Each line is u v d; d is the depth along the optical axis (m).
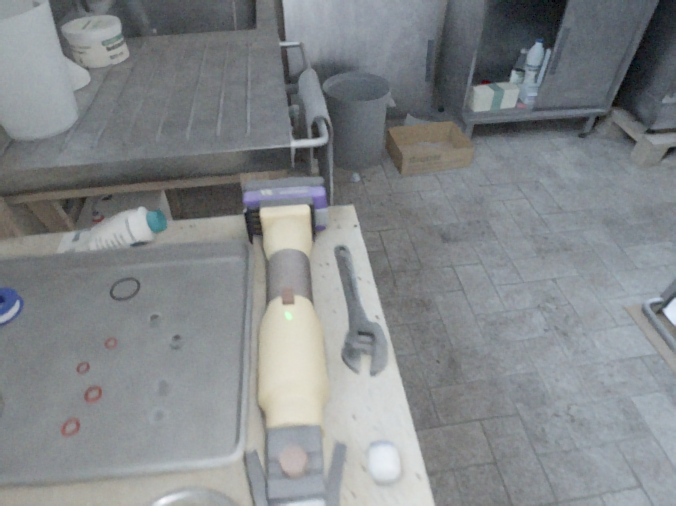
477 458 1.168
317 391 0.399
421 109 2.488
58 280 0.569
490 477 1.133
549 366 1.364
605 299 1.553
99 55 0.893
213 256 0.591
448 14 2.191
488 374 1.347
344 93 2.113
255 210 0.581
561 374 1.343
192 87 0.832
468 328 1.471
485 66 2.454
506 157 2.217
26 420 0.433
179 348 0.494
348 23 2.159
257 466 0.366
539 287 1.597
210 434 0.424
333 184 2.059
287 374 0.396
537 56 2.297
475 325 1.479
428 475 1.139
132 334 0.508
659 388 1.303
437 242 1.772
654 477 1.122
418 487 0.392
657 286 1.594
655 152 2.080
